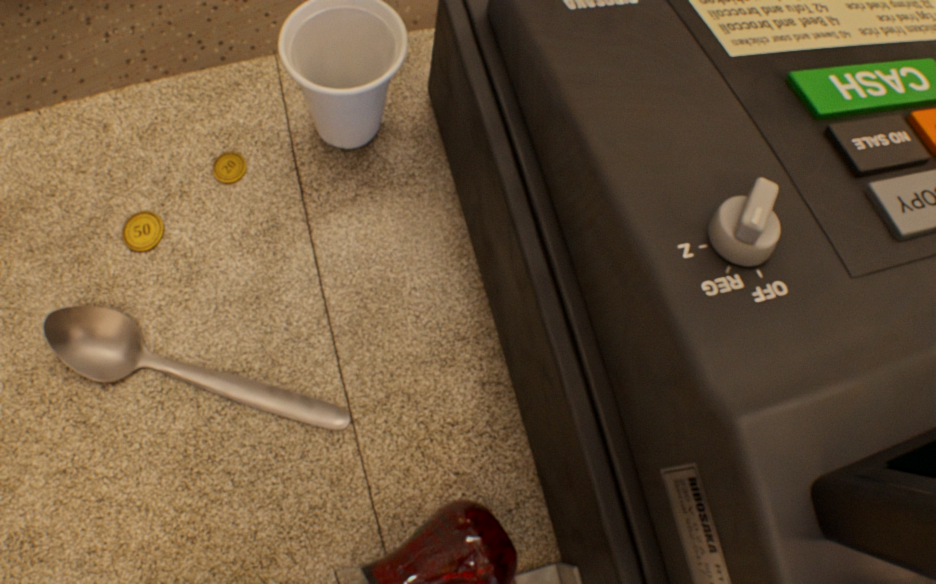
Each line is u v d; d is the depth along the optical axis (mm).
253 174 437
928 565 161
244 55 1530
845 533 196
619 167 276
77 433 378
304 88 383
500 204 349
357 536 384
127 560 362
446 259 437
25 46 1472
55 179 419
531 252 332
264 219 430
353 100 382
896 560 175
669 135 287
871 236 267
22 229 407
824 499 205
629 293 271
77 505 367
